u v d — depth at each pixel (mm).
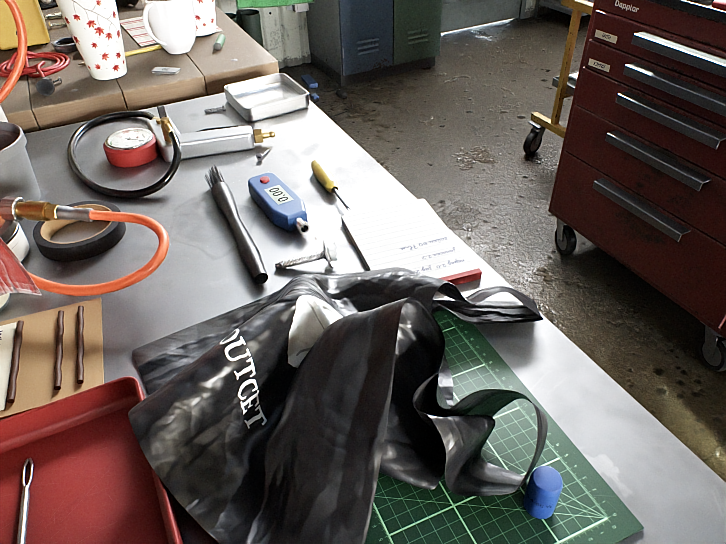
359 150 807
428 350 434
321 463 387
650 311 1759
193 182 753
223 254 632
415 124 2796
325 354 420
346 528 370
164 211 702
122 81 978
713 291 1456
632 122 1518
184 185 748
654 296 1810
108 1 916
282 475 398
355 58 3079
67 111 925
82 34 924
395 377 422
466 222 2150
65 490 416
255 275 580
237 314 554
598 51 1546
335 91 3077
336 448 389
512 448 432
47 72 1005
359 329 415
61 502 409
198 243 649
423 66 3347
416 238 629
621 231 1669
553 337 522
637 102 1447
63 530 393
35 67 1009
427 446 419
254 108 871
